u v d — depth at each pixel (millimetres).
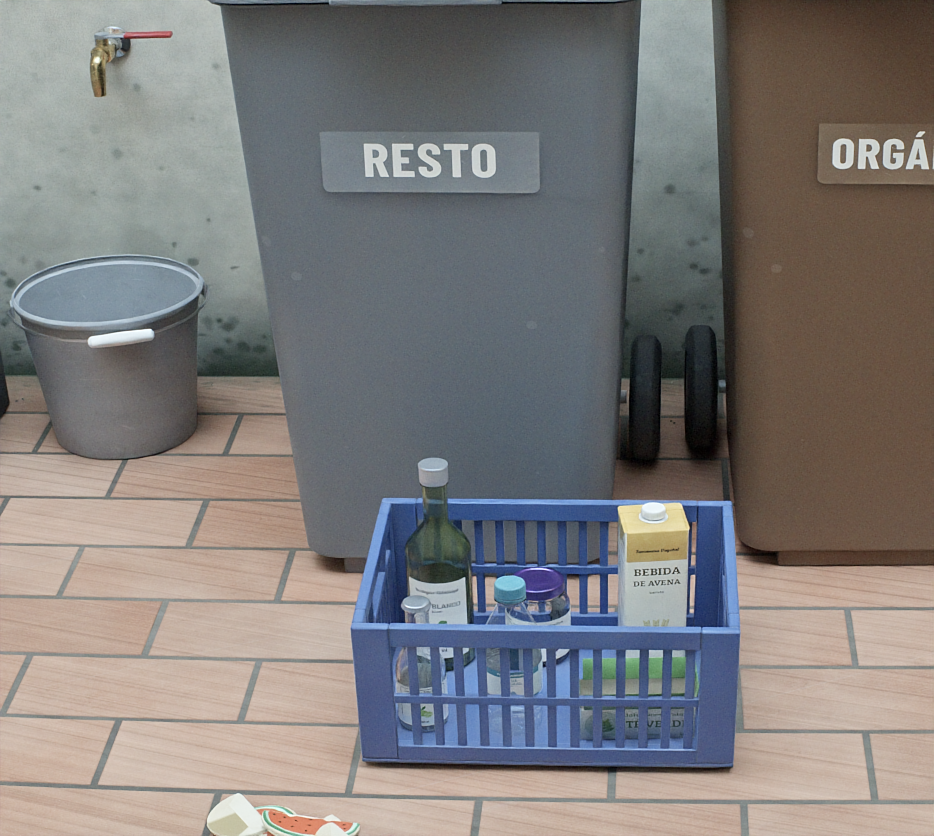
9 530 2807
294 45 2254
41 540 2780
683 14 2878
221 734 2354
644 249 3080
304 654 2506
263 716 2385
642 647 2167
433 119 2291
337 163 2329
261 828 2146
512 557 2631
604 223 2351
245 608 2607
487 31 2224
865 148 2307
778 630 2523
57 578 2686
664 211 3044
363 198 2356
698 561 2445
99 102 3012
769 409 2518
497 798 2231
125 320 2844
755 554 2696
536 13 2206
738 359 2507
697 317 3134
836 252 2389
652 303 3127
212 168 3057
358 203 2360
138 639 2545
